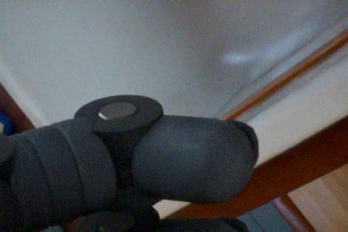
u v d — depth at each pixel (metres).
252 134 0.205
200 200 0.199
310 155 0.625
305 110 0.588
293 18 0.836
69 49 0.870
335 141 0.600
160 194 0.202
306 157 0.630
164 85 0.897
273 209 2.333
